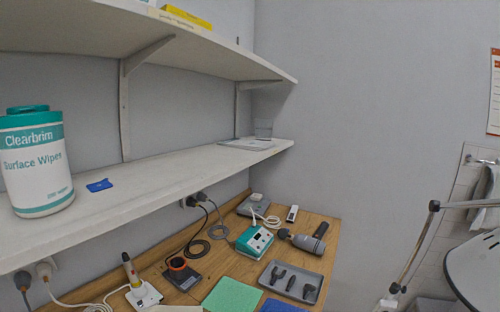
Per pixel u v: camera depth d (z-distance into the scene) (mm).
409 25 557
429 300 582
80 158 367
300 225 856
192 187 363
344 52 757
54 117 192
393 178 731
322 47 807
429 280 620
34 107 166
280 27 894
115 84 421
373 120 748
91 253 389
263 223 877
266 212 982
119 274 441
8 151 133
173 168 450
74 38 226
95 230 196
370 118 754
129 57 396
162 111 576
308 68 867
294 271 564
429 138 612
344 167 858
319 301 433
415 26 542
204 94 735
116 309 346
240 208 941
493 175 378
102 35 247
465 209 518
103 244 425
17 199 146
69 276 319
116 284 428
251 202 1010
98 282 375
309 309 409
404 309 697
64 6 132
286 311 406
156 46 329
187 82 646
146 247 566
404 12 551
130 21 221
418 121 631
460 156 529
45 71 257
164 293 446
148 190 317
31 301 211
